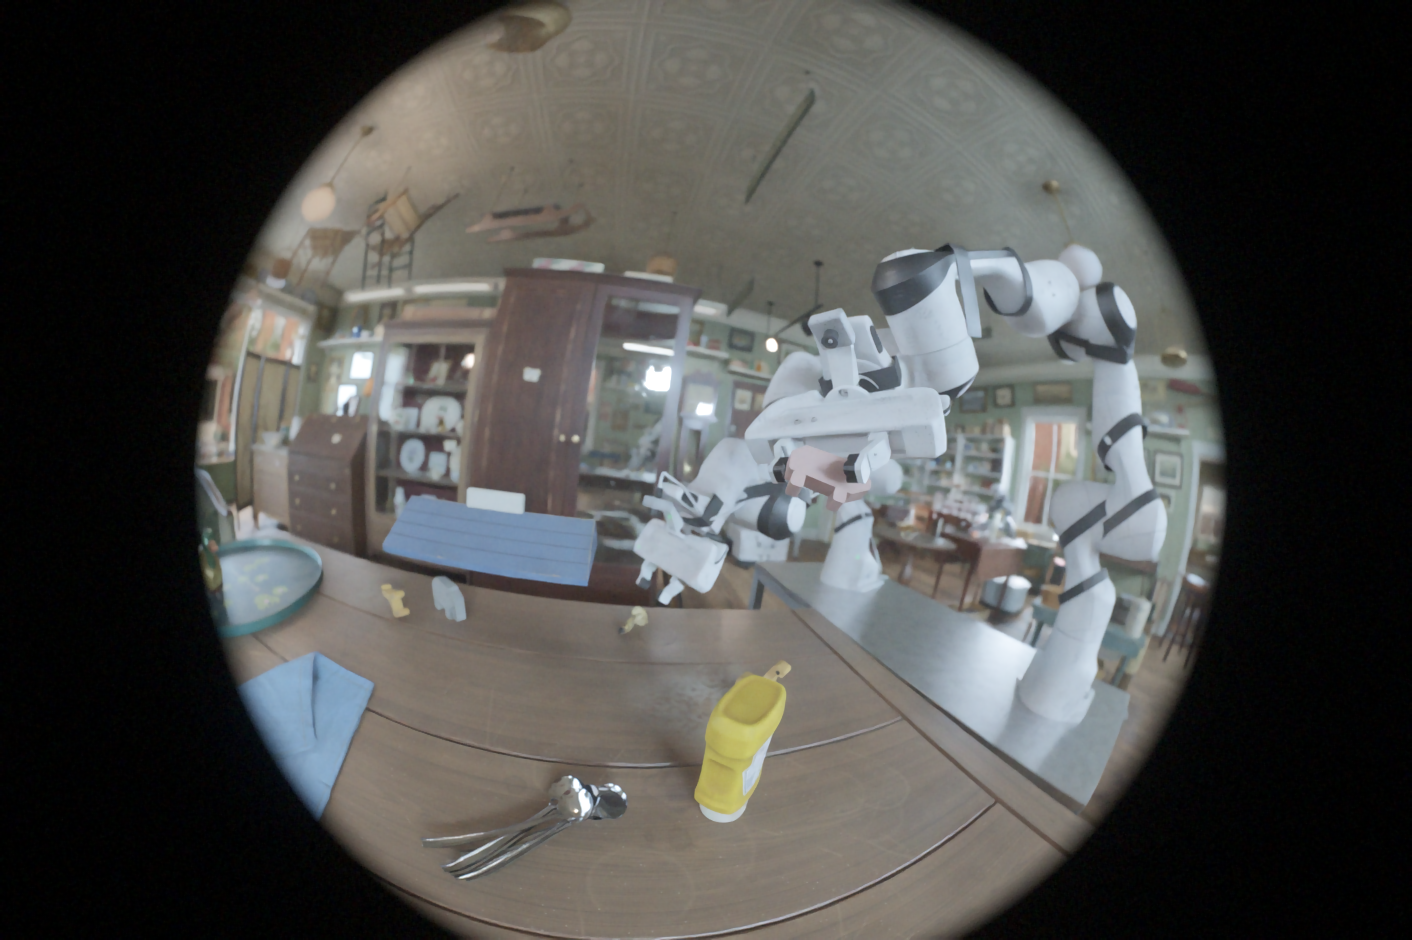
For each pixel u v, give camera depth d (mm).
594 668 424
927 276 271
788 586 925
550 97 988
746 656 518
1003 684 412
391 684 243
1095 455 2446
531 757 242
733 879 145
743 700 214
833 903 111
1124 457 252
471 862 93
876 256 2526
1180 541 1029
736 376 4687
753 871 153
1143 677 720
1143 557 206
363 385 3289
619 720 332
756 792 248
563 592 1809
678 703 382
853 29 435
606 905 104
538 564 385
